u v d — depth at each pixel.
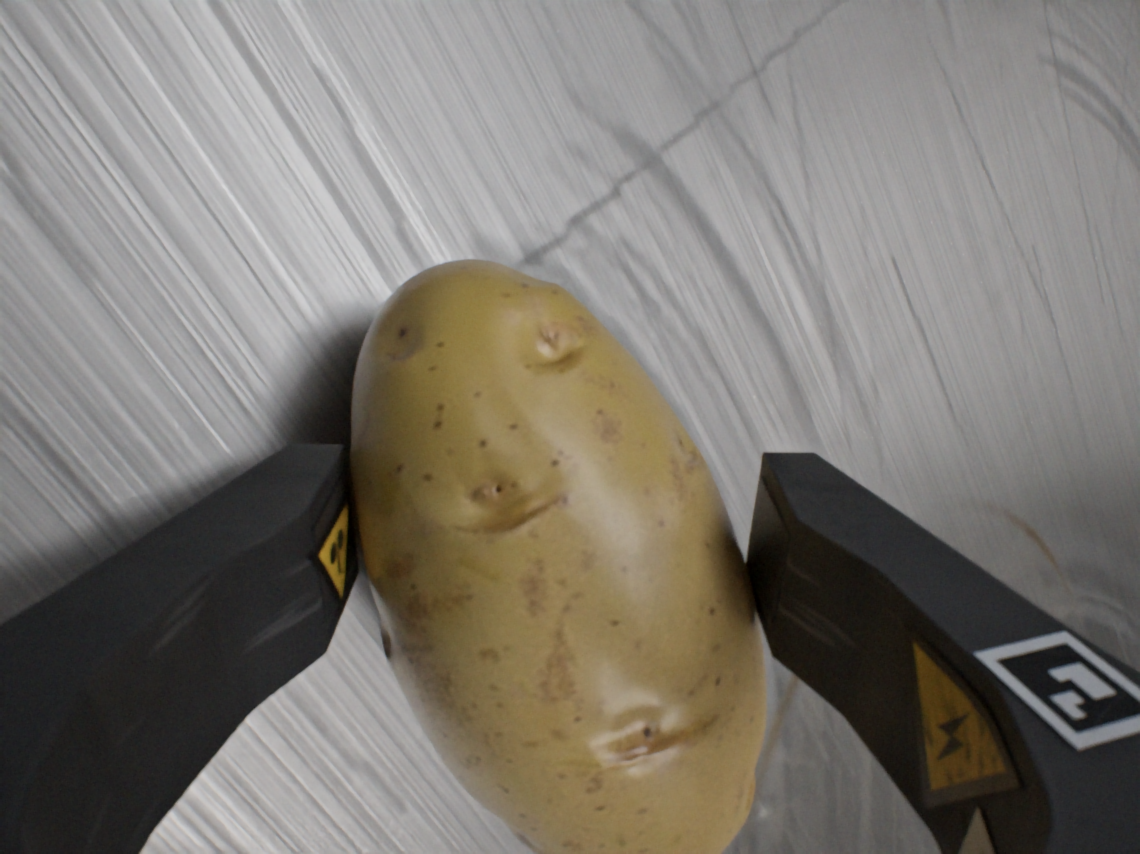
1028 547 0.311
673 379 0.190
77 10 0.115
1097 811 0.063
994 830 0.073
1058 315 0.334
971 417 0.284
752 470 0.207
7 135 0.109
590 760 0.101
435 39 0.151
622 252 0.180
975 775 0.078
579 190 0.173
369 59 0.143
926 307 0.266
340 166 0.139
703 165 0.198
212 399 0.125
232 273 0.127
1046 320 0.326
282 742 0.131
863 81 0.244
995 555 0.293
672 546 0.106
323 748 0.135
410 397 0.105
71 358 0.113
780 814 0.211
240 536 0.095
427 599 0.103
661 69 0.189
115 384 0.117
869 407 0.243
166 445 0.121
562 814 0.106
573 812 0.105
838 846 0.227
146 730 0.082
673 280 0.190
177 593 0.084
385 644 0.121
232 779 0.126
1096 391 0.359
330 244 0.137
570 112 0.172
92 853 0.072
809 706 0.220
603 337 0.118
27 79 0.111
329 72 0.138
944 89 0.276
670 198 0.190
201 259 0.124
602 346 0.116
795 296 0.221
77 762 0.070
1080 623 0.341
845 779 0.230
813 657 0.106
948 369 0.274
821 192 0.229
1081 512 0.345
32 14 0.112
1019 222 0.312
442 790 0.149
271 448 0.130
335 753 0.136
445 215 0.152
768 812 0.208
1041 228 0.325
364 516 0.113
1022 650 0.080
